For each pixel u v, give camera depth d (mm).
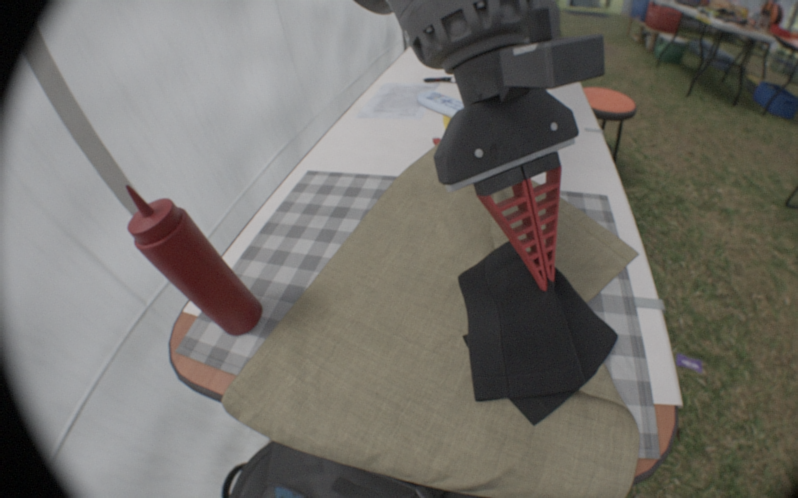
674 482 697
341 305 364
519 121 223
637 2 3739
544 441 250
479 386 276
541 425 260
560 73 145
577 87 800
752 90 2666
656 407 261
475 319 324
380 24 1195
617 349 305
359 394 291
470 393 286
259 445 736
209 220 556
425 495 361
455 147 212
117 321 384
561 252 399
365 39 1092
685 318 1057
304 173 573
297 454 412
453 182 218
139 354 420
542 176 521
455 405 279
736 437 746
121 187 376
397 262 405
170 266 244
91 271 343
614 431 248
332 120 962
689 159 1778
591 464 232
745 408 801
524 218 256
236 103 576
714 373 904
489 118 216
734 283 1144
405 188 513
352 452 260
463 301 358
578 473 228
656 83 2757
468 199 483
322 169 577
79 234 323
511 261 317
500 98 216
